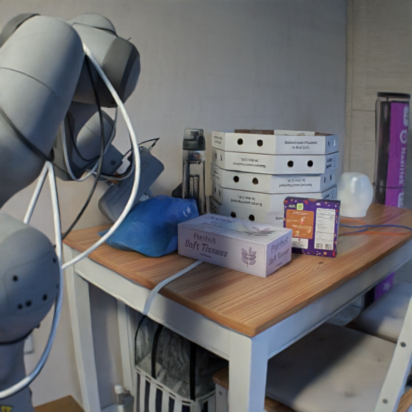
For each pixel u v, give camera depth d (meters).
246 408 0.694
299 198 1.006
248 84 1.647
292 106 1.883
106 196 1.014
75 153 0.850
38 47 0.420
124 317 1.266
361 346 1.049
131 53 0.554
